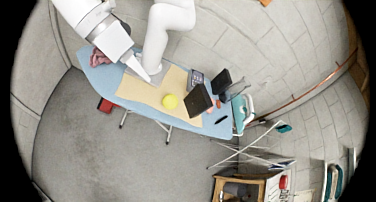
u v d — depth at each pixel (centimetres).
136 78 43.5
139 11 42.3
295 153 67.0
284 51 45.9
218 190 93.5
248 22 40.6
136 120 111.9
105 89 34.0
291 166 62.8
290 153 73.4
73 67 86.7
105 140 82.3
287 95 77.9
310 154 46.8
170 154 110.7
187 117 46.4
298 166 54.0
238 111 61.0
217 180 104.2
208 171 118.1
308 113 68.9
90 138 72.8
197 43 58.8
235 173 130.6
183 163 111.3
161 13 23.2
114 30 10.8
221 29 48.4
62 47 50.5
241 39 50.4
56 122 48.3
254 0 29.2
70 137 56.4
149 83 44.4
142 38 58.7
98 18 8.1
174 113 44.4
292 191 40.2
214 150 138.9
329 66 29.9
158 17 23.9
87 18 6.6
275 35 40.4
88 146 67.2
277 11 28.4
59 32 33.5
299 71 52.0
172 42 60.2
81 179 41.3
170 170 100.3
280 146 92.0
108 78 36.5
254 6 31.9
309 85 57.3
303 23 24.4
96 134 79.1
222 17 42.3
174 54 68.0
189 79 52.9
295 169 55.7
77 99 79.2
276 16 31.0
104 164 68.5
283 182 47.7
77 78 87.2
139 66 20.0
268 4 27.7
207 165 122.4
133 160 88.0
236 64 66.1
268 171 88.5
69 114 65.7
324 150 30.8
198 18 45.3
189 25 30.6
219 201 84.4
